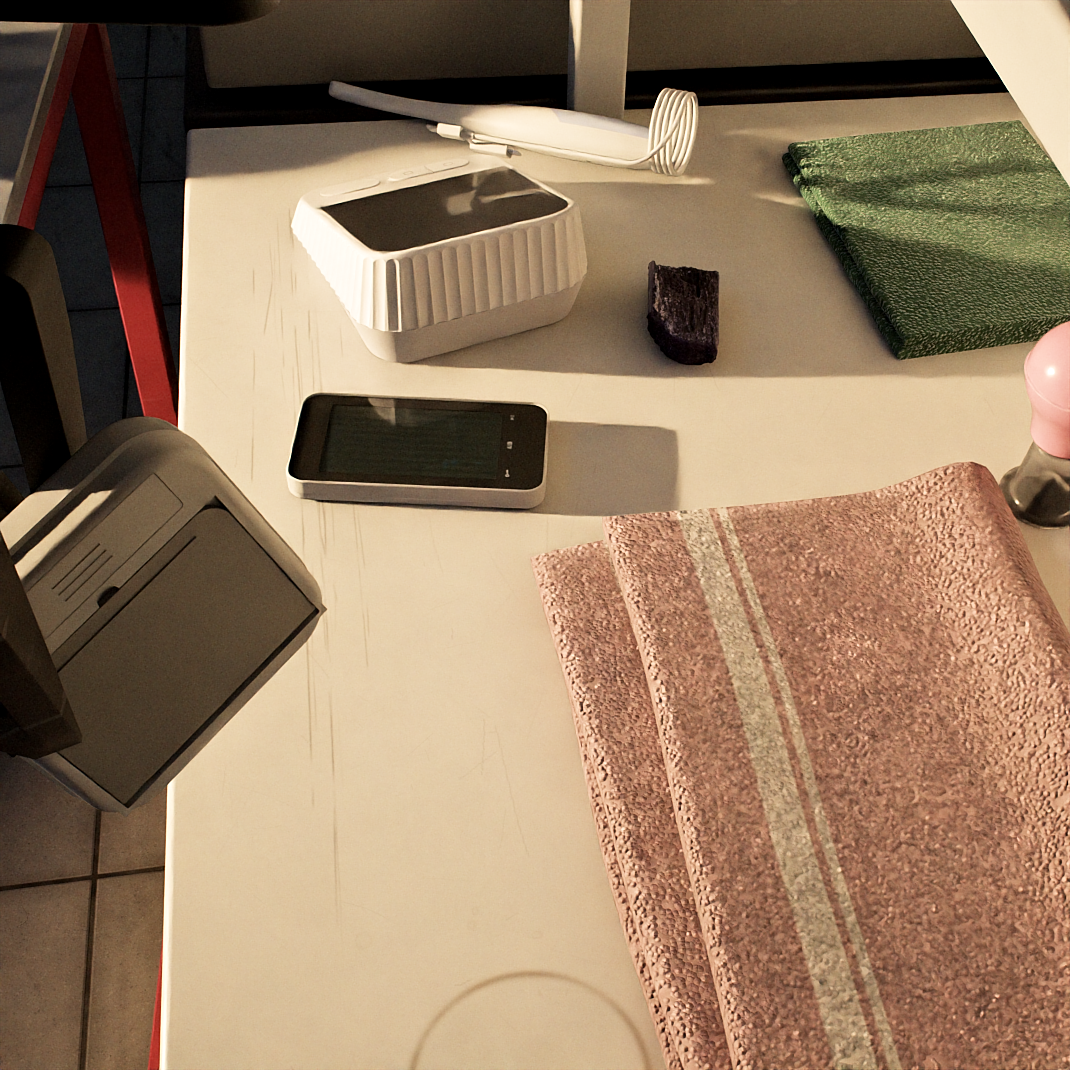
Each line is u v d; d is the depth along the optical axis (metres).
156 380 1.283
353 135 0.907
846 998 0.528
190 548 0.315
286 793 0.594
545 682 0.640
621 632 0.638
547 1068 0.526
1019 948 0.547
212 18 0.216
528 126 0.884
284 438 0.729
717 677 0.619
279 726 0.616
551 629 0.639
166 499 0.307
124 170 1.140
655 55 0.967
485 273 0.750
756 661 0.627
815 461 0.742
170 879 0.566
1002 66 0.322
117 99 1.115
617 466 0.730
